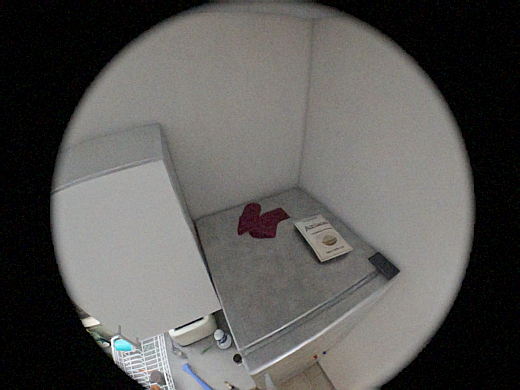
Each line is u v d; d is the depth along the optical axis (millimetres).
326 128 730
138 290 499
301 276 603
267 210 867
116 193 333
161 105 551
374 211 645
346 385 1209
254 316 509
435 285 490
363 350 919
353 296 545
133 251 422
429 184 447
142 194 359
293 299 545
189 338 1018
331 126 703
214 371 959
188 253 507
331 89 640
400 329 654
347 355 1092
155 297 548
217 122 665
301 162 958
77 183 290
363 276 592
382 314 733
